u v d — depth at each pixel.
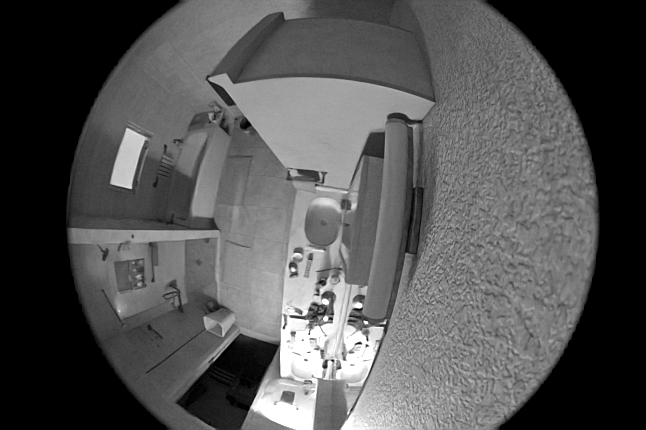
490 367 0.079
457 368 0.132
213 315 1.966
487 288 0.146
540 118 0.052
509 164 0.125
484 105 0.149
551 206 0.061
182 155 1.988
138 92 0.592
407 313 0.352
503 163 0.136
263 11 0.509
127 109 0.554
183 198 2.216
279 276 2.357
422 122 0.392
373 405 0.298
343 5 0.513
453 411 0.075
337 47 0.314
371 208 0.524
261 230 2.387
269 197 2.408
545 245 0.067
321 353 1.419
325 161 0.877
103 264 0.519
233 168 2.423
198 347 1.385
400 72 0.309
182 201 2.199
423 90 0.307
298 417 0.841
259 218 2.394
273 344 2.299
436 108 0.307
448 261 0.251
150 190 1.488
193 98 1.536
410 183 0.405
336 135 0.590
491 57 0.083
